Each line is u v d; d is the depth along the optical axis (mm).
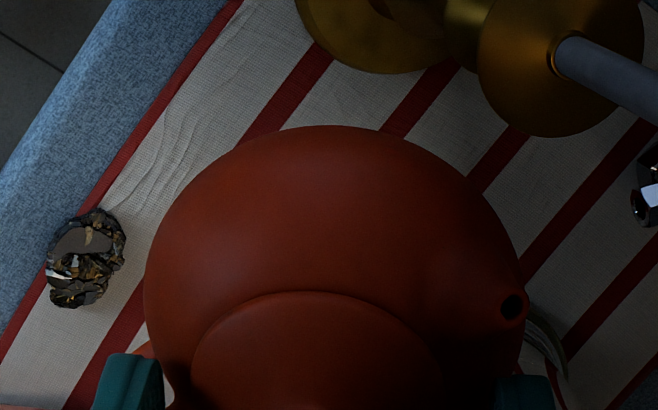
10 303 493
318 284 202
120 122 461
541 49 277
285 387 202
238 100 453
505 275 193
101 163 468
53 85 1361
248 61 447
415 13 372
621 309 477
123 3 447
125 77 454
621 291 474
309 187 207
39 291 489
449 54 428
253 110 455
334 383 198
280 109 454
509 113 287
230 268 211
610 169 455
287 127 457
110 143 464
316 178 207
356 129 219
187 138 460
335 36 427
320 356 198
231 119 457
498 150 455
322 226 203
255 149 221
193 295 218
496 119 450
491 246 202
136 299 488
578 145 452
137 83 455
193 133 459
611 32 276
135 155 464
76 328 494
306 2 429
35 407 510
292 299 200
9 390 507
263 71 449
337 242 201
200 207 221
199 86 452
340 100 451
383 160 207
